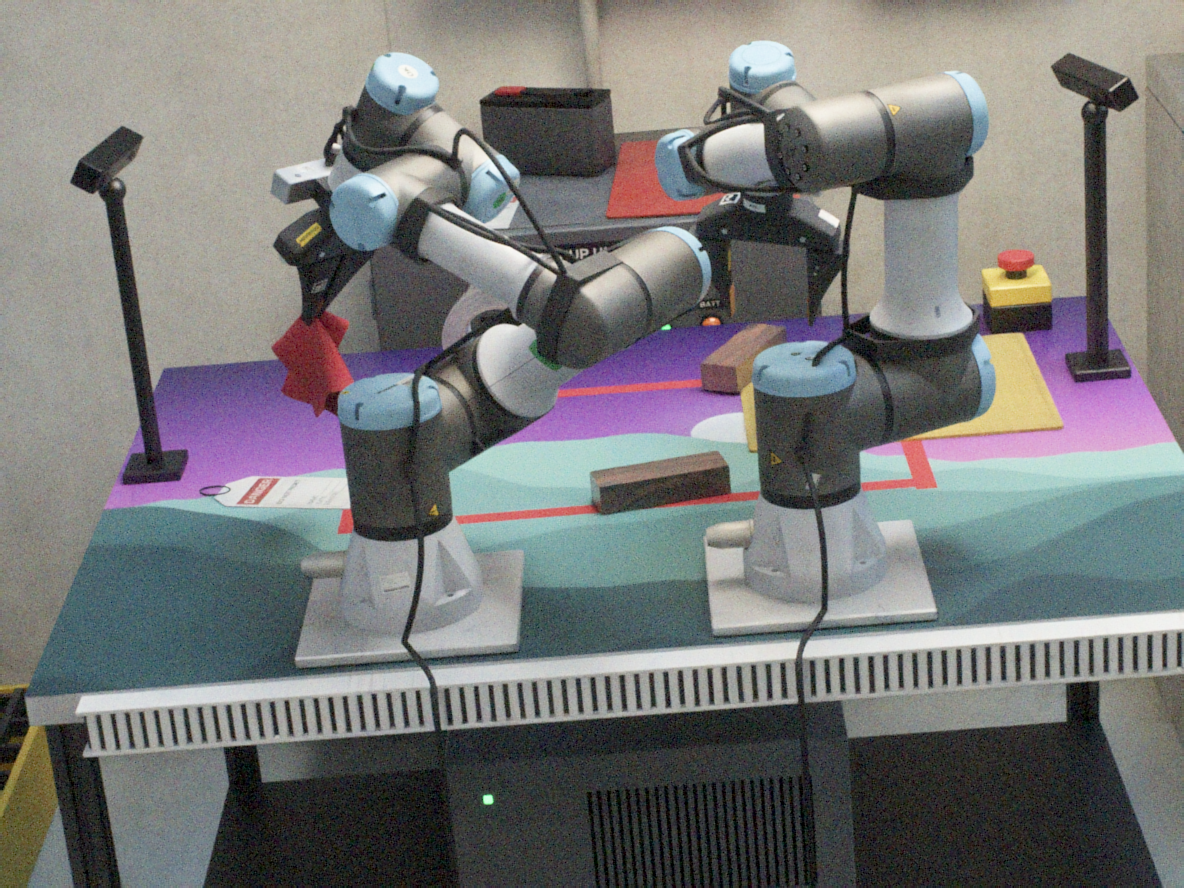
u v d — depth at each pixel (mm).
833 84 3442
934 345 2308
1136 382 2772
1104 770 3070
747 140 2314
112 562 2552
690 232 2648
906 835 2972
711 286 3090
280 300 3546
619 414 2806
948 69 3436
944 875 2888
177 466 2737
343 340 3568
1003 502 2515
